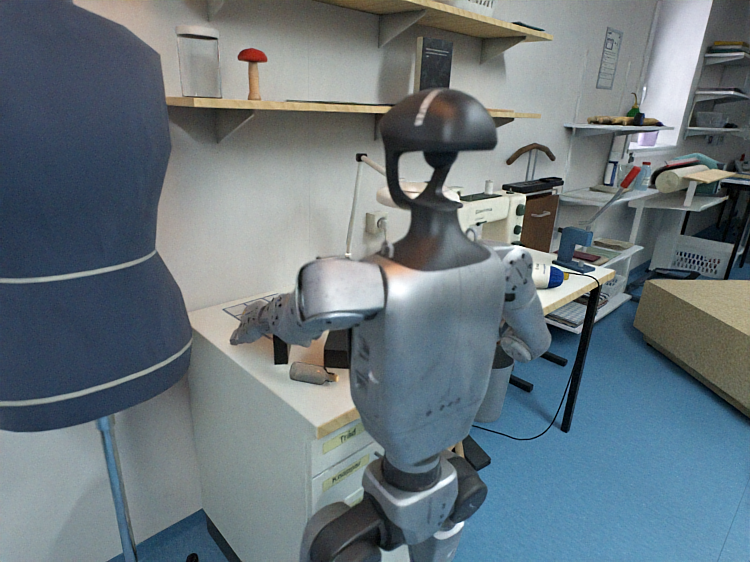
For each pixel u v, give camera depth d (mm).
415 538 706
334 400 925
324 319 519
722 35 4010
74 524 1223
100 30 672
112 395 764
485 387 680
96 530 1271
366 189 1615
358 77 1458
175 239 1199
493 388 1998
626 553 1486
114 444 913
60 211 654
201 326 1199
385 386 576
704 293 2603
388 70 1535
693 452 1952
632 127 2361
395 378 566
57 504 1178
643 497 1708
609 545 1511
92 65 649
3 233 639
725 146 5271
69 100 619
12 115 582
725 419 2179
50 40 622
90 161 639
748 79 5126
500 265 623
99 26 673
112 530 1304
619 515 1626
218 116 1163
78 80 631
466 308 583
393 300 534
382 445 663
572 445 1960
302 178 1418
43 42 616
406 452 624
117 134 661
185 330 879
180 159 1152
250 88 1109
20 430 725
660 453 1937
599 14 2412
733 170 5827
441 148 505
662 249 4005
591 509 1646
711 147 4836
